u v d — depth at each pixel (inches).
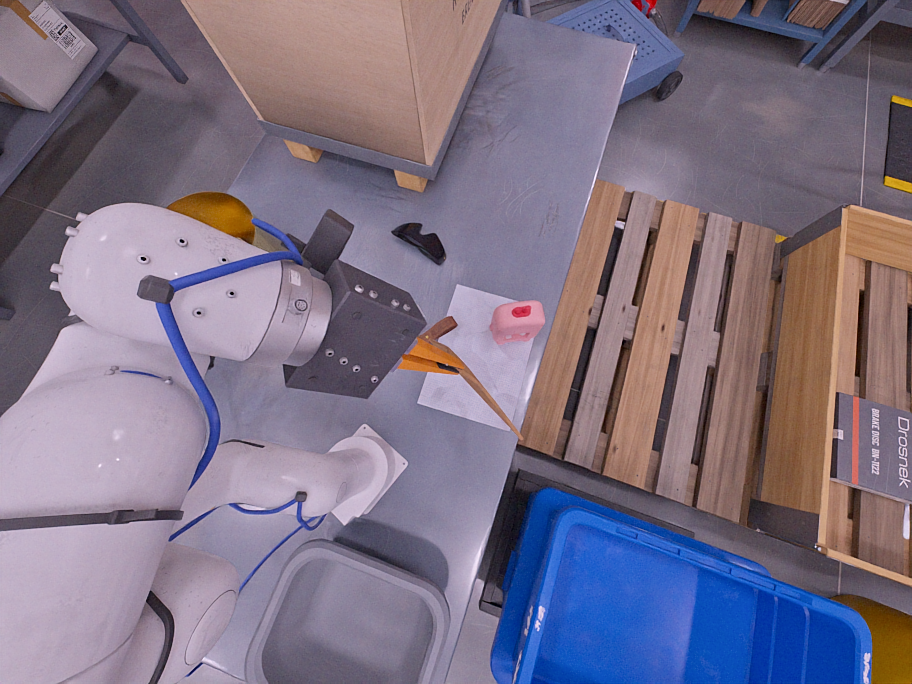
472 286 30.57
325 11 19.85
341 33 20.78
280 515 25.62
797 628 26.79
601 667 29.09
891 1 58.28
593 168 33.96
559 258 31.35
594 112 35.80
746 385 47.30
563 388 47.03
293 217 32.30
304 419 27.46
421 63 21.66
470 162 34.06
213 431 7.80
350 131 28.34
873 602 43.32
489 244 31.68
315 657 22.43
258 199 32.79
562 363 47.95
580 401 46.59
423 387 28.17
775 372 47.70
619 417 46.06
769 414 46.45
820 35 65.01
